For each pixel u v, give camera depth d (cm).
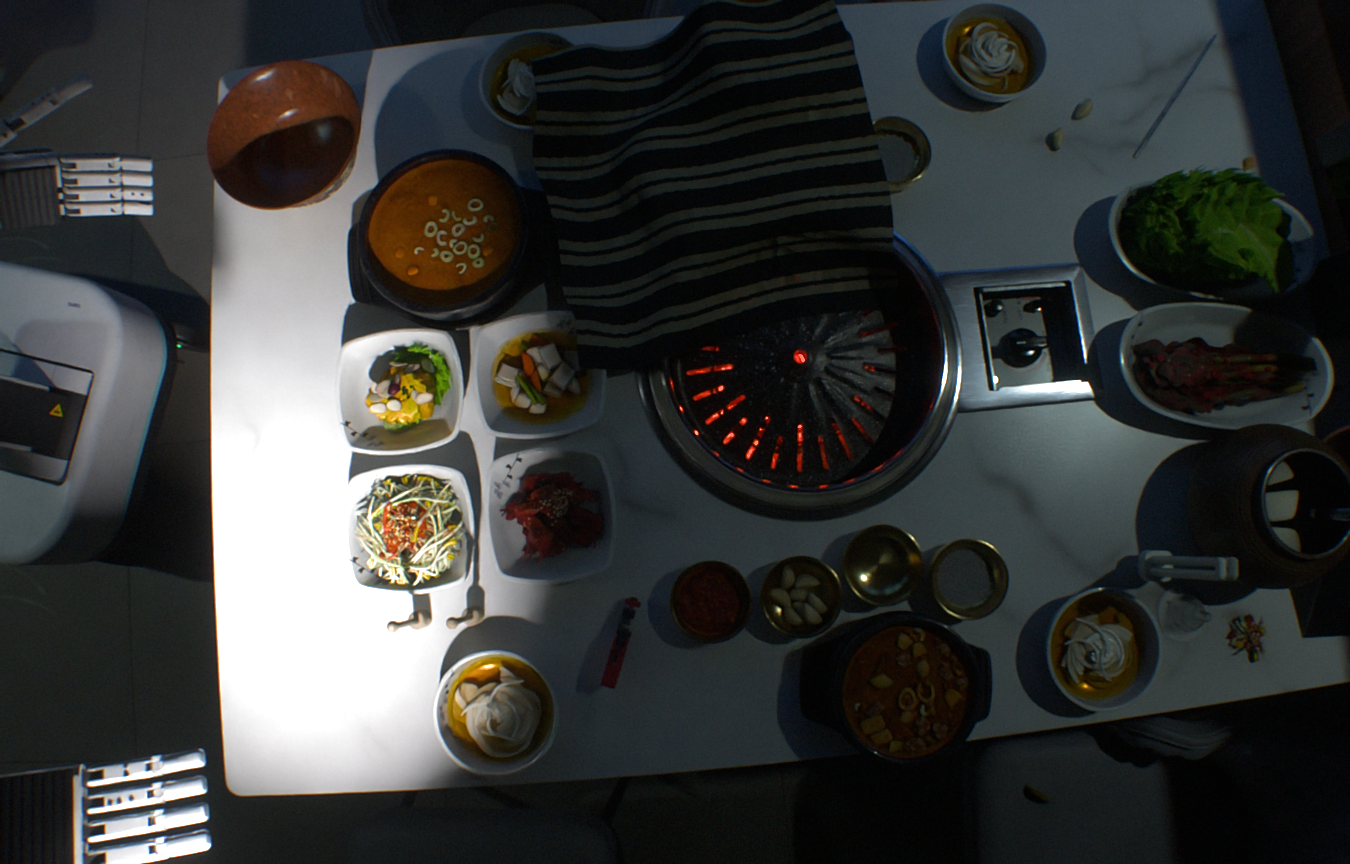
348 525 90.9
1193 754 106.0
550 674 91.5
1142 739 108.4
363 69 102.6
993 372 96.9
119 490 141.7
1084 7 102.6
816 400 97.4
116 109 181.9
